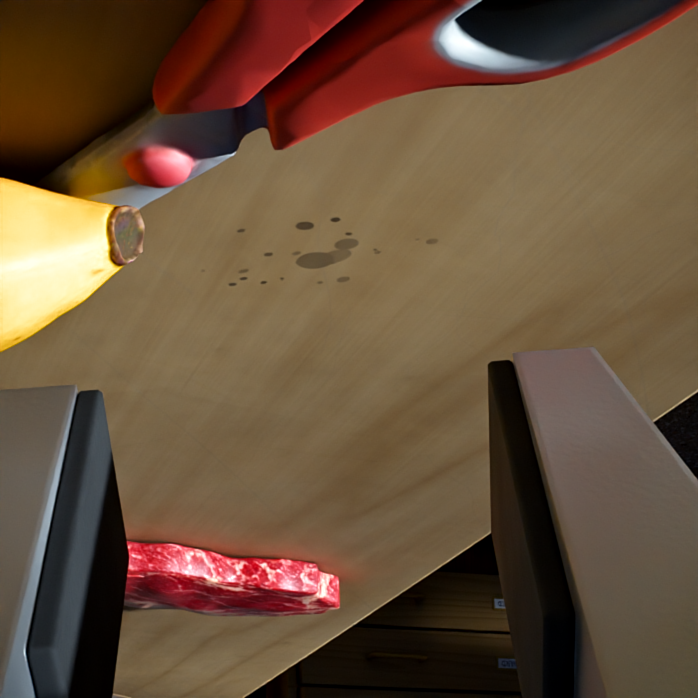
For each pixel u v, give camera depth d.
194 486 0.425
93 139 0.261
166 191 0.264
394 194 0.282
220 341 0.338
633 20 0.214
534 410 0.118
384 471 0.418
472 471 0.421
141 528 0.458
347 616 0.561
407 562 0.499
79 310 0.322
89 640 0.111
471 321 0.333
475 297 0.322
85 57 0.239
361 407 0.376
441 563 0.501
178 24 0.232
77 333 0.332
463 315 0.330
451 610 3.285
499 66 0.225
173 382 0.358
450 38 0.220
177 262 0.304
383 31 0.218
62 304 0.260
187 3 0.228
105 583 0.121
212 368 0.351
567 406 0.118
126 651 0.602
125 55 0.239
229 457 0.405
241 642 0.593
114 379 0.355
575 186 0.281
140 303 0.320
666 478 0.108
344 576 0.512
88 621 0.112
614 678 0.089
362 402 0.373
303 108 0.235
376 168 0.273
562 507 0.106
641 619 0.094
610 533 0.103
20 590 0.101
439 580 3.302
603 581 0.098
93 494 0.118
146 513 0.445
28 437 0.119
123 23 0.231
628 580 0.098
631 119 0.261
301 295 0.319
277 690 3.176
